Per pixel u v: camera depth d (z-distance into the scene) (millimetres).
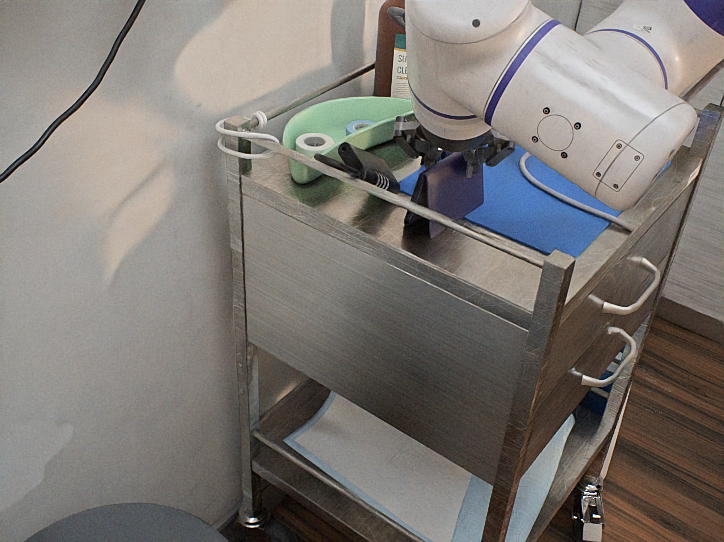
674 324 2223
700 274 2058
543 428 1055
